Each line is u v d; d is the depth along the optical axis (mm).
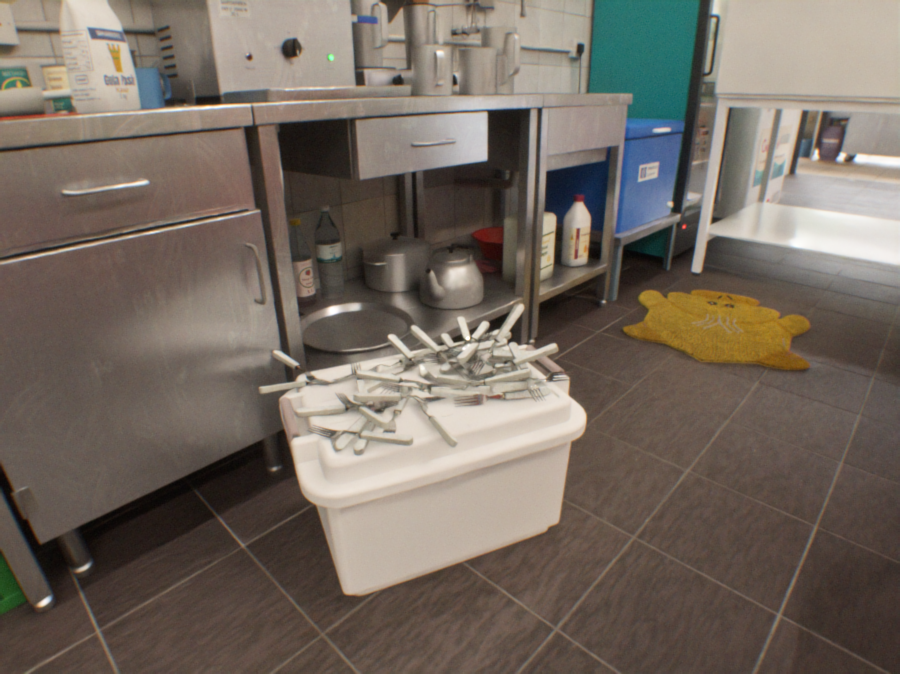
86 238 872
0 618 949
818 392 1644
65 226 826
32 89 958
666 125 2346
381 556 970
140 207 901
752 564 1048
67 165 804
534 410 978
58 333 861
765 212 3028
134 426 1000
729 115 2877
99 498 986
